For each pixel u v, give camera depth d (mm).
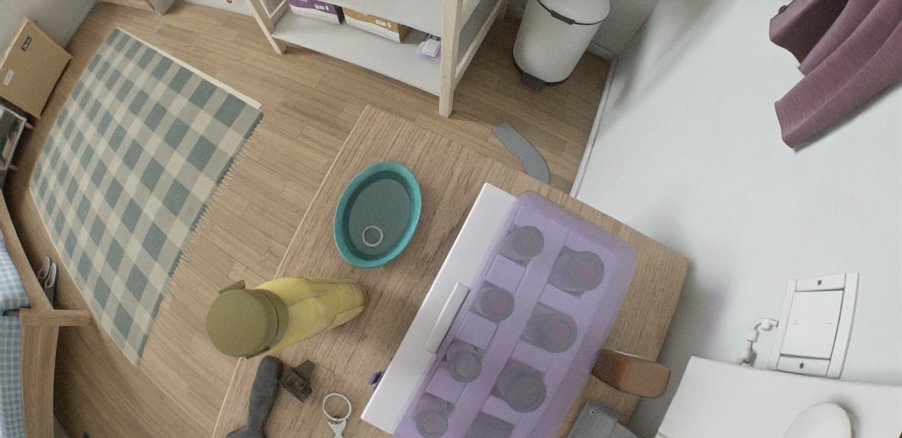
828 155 184
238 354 145
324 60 1259
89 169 1134
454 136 1194
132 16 1369
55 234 1051
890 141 99
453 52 834
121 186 1120
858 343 98
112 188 1117
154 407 923
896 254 82
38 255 1018
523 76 1208
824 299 147
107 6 1421
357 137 387
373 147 384
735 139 365
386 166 359
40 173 1122
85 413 854
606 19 1105
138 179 1130
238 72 1248
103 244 1059
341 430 311
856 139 145
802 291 177
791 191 234
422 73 1092
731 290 285
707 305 316
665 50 737
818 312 149
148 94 1224
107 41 1326
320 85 1233
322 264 354
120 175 1131
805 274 185
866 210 125
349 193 354
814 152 206
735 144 363
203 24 1319
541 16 941
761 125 310
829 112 164
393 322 343
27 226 1048
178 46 1291
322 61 1258
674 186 508
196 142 1169
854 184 144
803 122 199
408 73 1091
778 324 192
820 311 147
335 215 343
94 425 846
